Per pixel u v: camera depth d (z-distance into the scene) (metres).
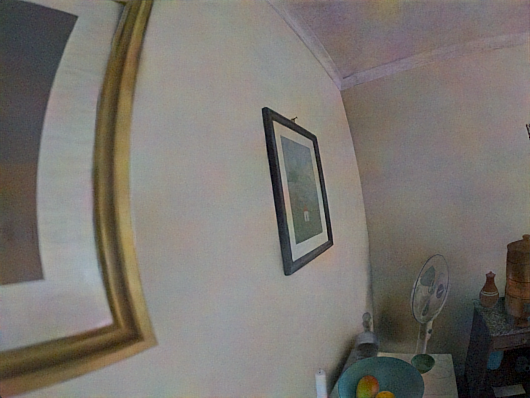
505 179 0.851
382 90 1.336
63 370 0.091
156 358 0.194
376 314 1.377
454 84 1.012
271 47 0.616
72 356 0.107
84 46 0.155
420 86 1.164
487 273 0.862
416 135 1.219
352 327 0.880
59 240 0.135
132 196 0.220
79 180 0.159
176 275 0.252
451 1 0.584
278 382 0.370
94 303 0.150
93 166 0.169
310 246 0.577
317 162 0.720
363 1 0.717
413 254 1.243
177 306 0.241
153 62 0.256
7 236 0.092
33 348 0.081
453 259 1.069
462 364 0.905
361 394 0.458
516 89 0.727
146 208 0.234
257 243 0.404
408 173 1.268
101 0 0.160
